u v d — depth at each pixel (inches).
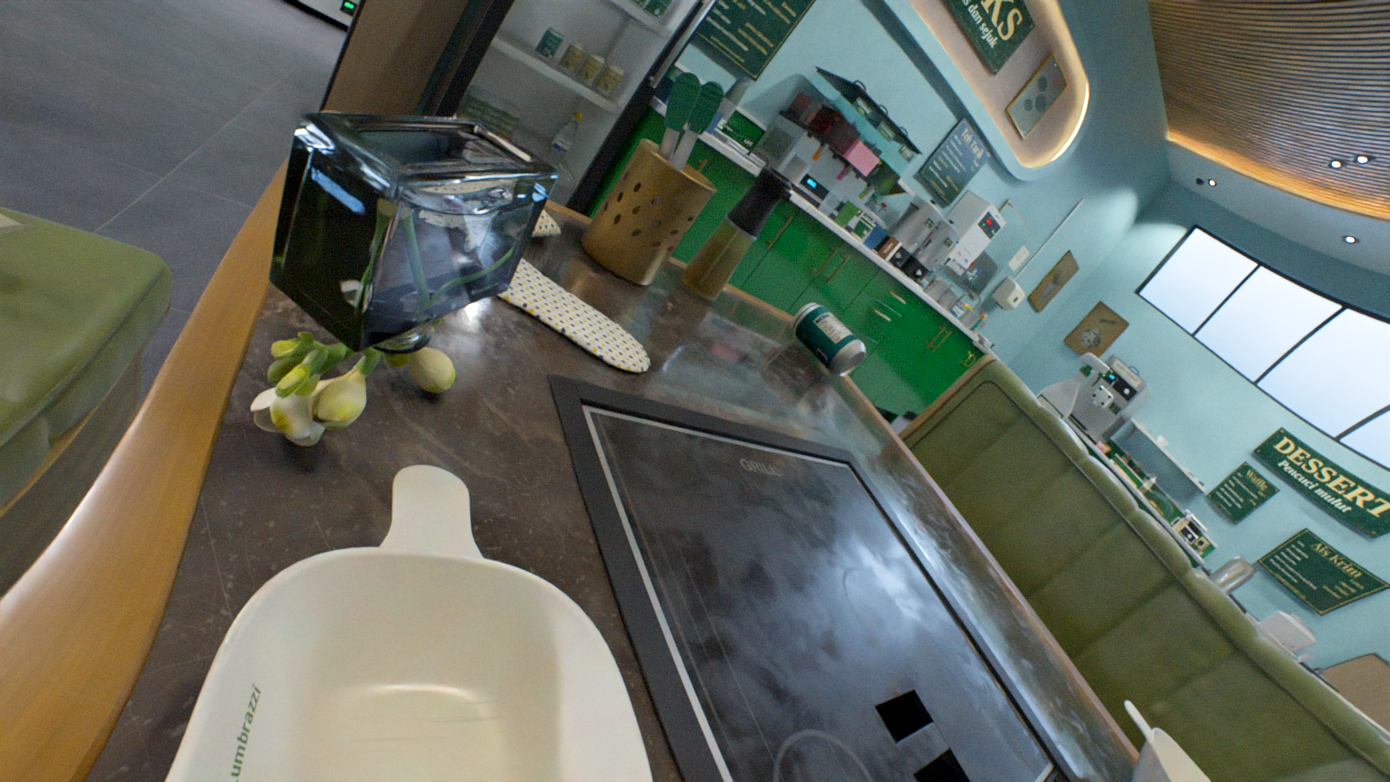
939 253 131.93
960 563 22.25
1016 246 160.61
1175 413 162.52
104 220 39.08
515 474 10.94
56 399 15.65
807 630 12.87
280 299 9.97
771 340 30.15
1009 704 15.65
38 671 4.28
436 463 9.80
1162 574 37.14
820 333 31.89
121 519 5.40
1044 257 172.93
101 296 18.81
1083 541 42.30
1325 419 131.47
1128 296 181.81
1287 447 134.62
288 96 79.97
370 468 8.71
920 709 13.17
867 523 19.75
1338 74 95.54
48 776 3.96
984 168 133.15
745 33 87.07
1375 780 27.11
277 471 7.41
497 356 13.60
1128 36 118.33
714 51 88.38
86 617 4.66
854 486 21.69
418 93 73.29
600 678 6.59
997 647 18.20
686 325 23.76
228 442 7.11
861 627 14.32
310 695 5.01
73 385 16.60
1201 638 33.63
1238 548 139.47
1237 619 32.70
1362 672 116.11
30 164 39.01
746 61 90.89
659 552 11.94
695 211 22.61
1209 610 33.80
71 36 55.61
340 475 8.19
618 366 16.86
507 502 10.23
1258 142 123.97
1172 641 34.87
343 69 65.89
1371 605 117.50
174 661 4.83
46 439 15.74
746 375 23.56
